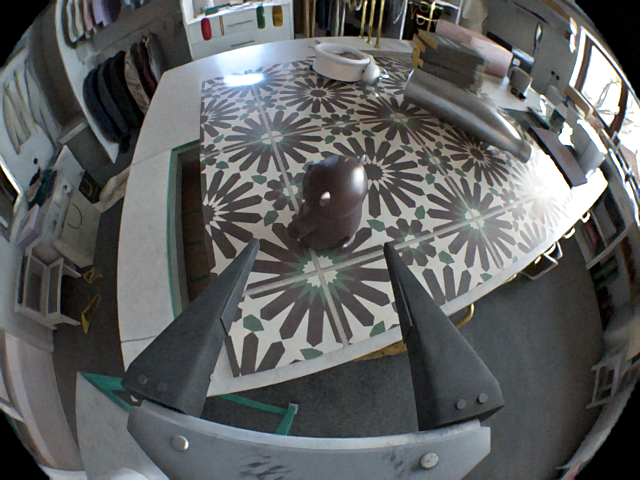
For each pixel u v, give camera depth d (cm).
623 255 64.1
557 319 102.9
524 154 30.9
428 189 30.5
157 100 44.0
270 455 5.2
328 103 39.3
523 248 26.4
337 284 24.6
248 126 36.2
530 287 115.9
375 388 96.7
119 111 137.7
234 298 12.6
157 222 28.1
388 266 15.4
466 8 124.8
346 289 24.4
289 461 5.0
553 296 111.2
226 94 41.9
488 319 109.0
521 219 28.7
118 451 20.2
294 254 26.1
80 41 62.3
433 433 6.1
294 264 25.6
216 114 38.4
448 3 118.8
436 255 26.0
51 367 80.4
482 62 41.0
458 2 111.7
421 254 26.1
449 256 26.0
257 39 131.4
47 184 93.9
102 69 100.6
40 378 70.6
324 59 39.0
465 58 41.3
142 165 33.3
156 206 29.3
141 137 37.2
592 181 37.9
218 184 30.6
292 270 25.3
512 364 94.8
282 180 30.7
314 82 43.3
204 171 31.7
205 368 8.9
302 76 44.8
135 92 129.1
